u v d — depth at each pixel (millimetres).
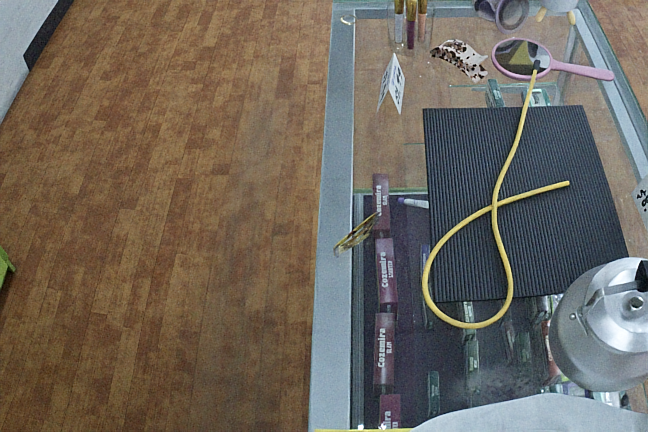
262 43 2647
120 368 1374
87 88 2393
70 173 1994
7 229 1743
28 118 2224
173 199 1926
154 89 2395
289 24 2763
